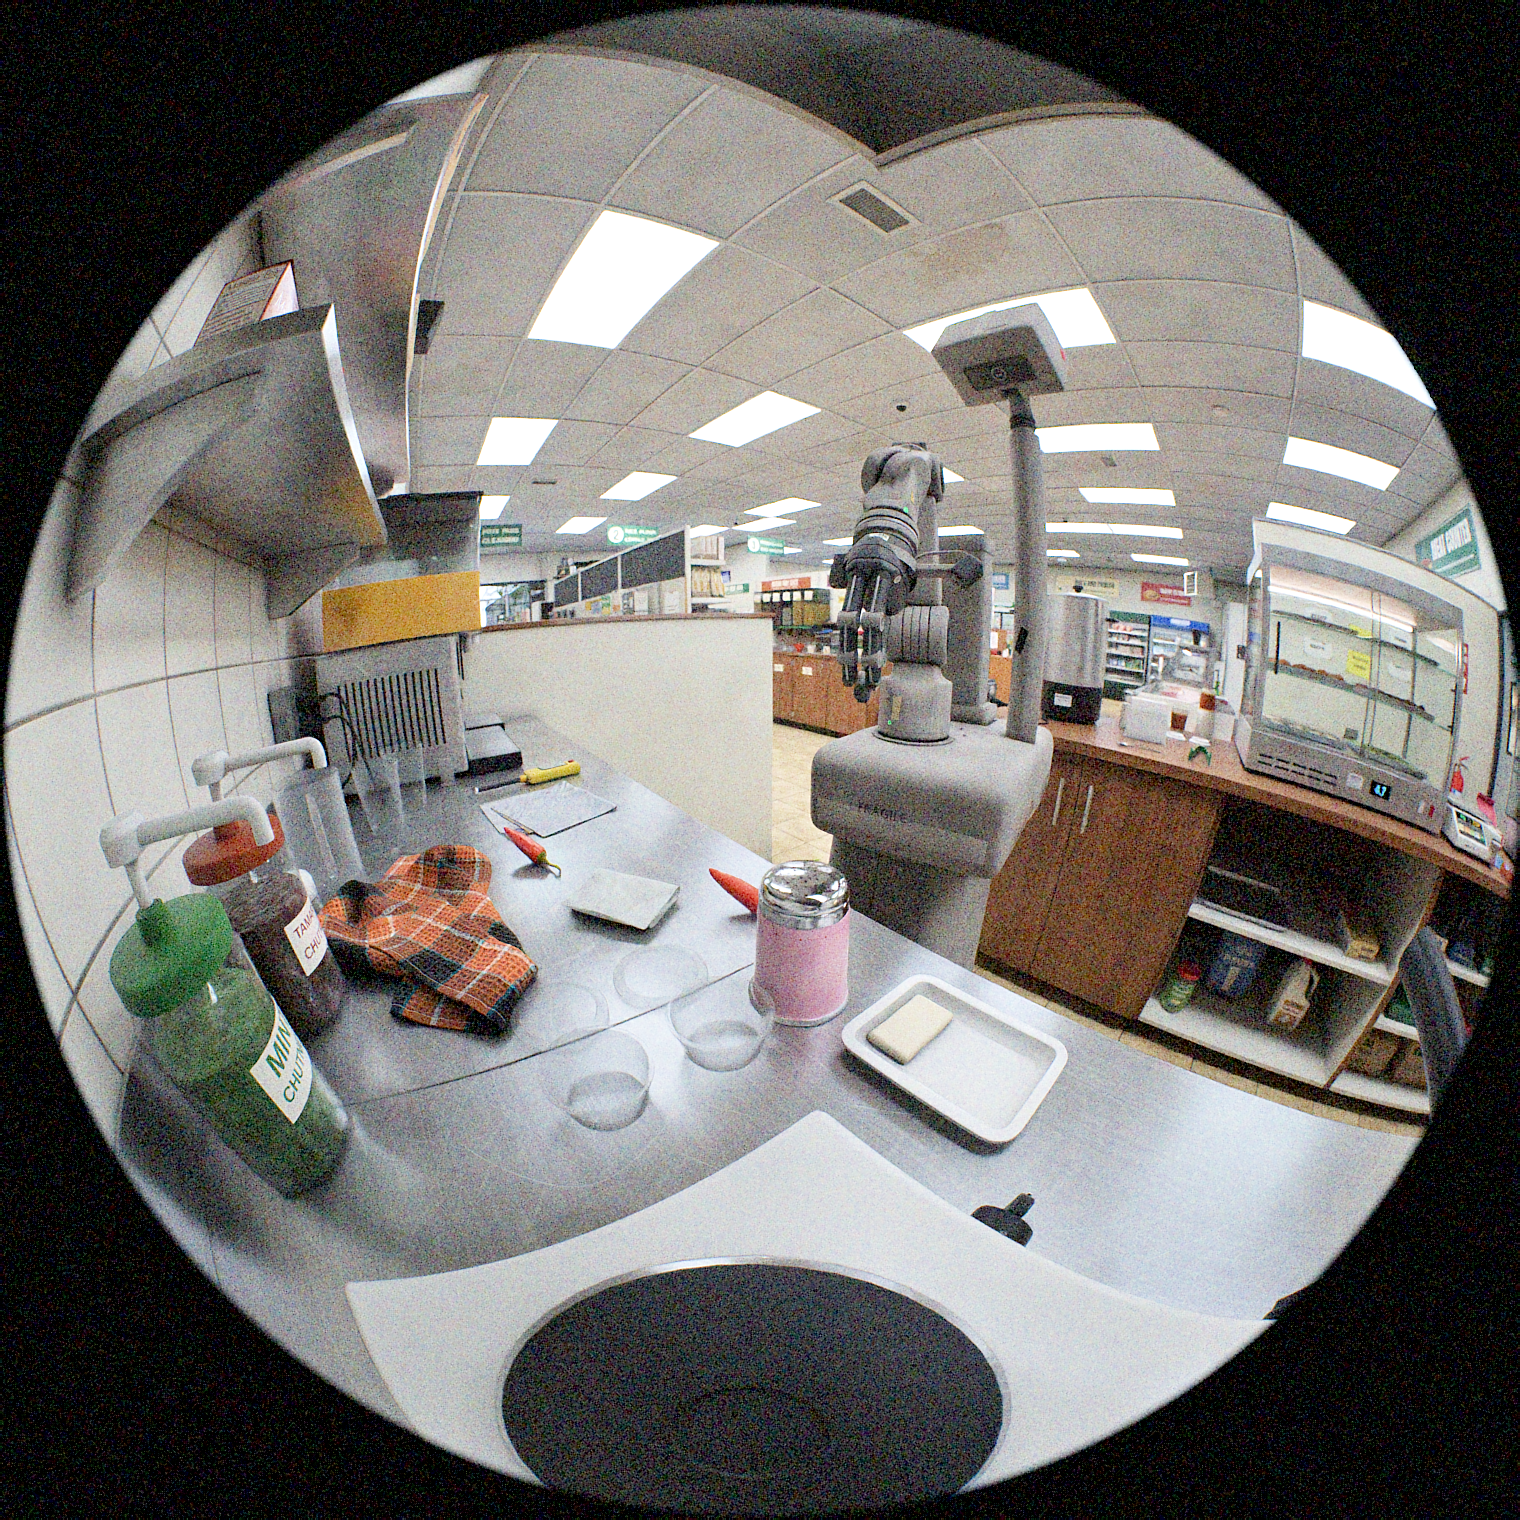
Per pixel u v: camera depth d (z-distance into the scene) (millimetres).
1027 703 641
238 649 351
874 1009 304
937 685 609
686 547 2953
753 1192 132
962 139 100
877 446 3983
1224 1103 150
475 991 288
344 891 365
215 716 288
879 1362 51
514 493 4810
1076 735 1202
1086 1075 225
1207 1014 925
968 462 4094
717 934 420
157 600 143
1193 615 7144
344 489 327
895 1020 295
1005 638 6087
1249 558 4254
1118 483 3584
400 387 518
